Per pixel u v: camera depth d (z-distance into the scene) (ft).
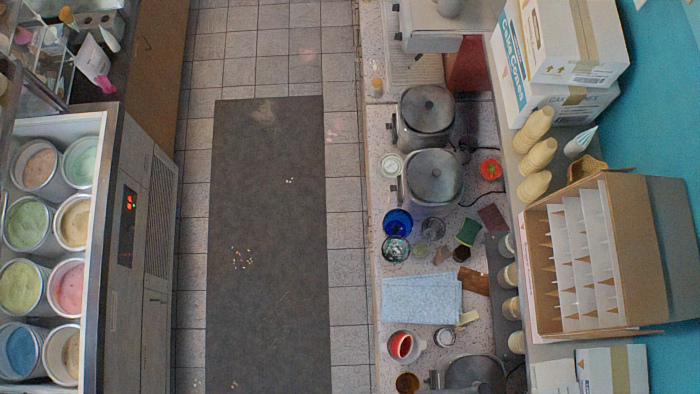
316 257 8.572
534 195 4.011
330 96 9.534
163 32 8.342
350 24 10.051
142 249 6.983
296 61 9.781
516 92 4.127
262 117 9.392
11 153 6.579
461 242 5.600
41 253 6.527
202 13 10.179
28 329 5.823
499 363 4.580
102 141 6.136
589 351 3.538
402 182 5.348
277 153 9.164
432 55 6.035
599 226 3.138
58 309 5.967
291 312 8.280
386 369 5.198
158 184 7.818
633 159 3.805
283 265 8.527
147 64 7.617
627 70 3.798
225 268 8.512
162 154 7.976
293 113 9.414
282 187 8.964
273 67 9.742
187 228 8.743
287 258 8.565
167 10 8.530
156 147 7.713
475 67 5.492
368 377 7.957
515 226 4.132
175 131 9.328
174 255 8.590
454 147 5.935
